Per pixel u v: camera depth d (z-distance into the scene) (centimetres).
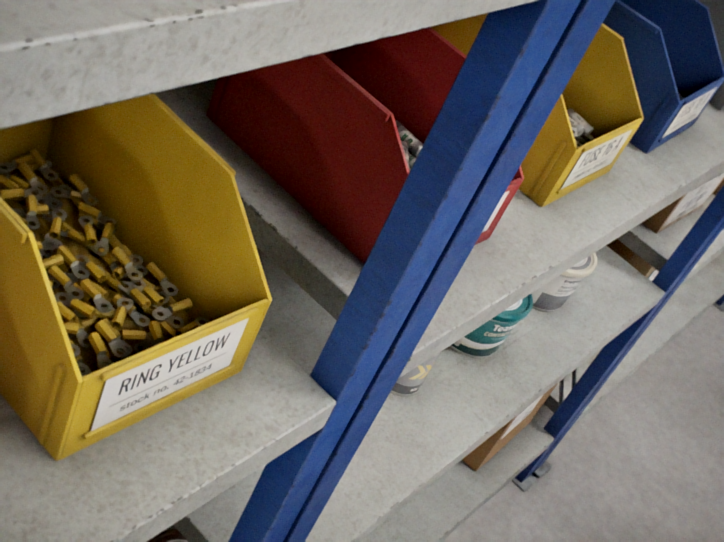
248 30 35.6
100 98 32.2
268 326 132.0
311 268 83.9
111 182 75.2
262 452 68.2
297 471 78.7
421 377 130.0
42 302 57.0
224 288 70.2
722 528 217.6
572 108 114.0
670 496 219.0
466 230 69.0
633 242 183.5
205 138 90.9
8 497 58.6
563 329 154.5
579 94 113.0
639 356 225.9
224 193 67.3
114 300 70.7
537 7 54.1
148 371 61.8
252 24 35.6
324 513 113.6
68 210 77.2
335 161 84.7
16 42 28.3
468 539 190.5
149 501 61.7
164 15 32.2
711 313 278.2
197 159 68.1
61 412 59.2
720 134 132.1
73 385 57.5
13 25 28.8
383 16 41.8
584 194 108.1
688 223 193.0
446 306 85.8
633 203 110.5
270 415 70.1
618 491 214.4
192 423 67.2
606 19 117.7
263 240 86.5
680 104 116.5
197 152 67.9
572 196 106.9
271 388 72.0
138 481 62.5
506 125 61.1
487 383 139.3
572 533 201.0
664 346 258.9
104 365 66.4
